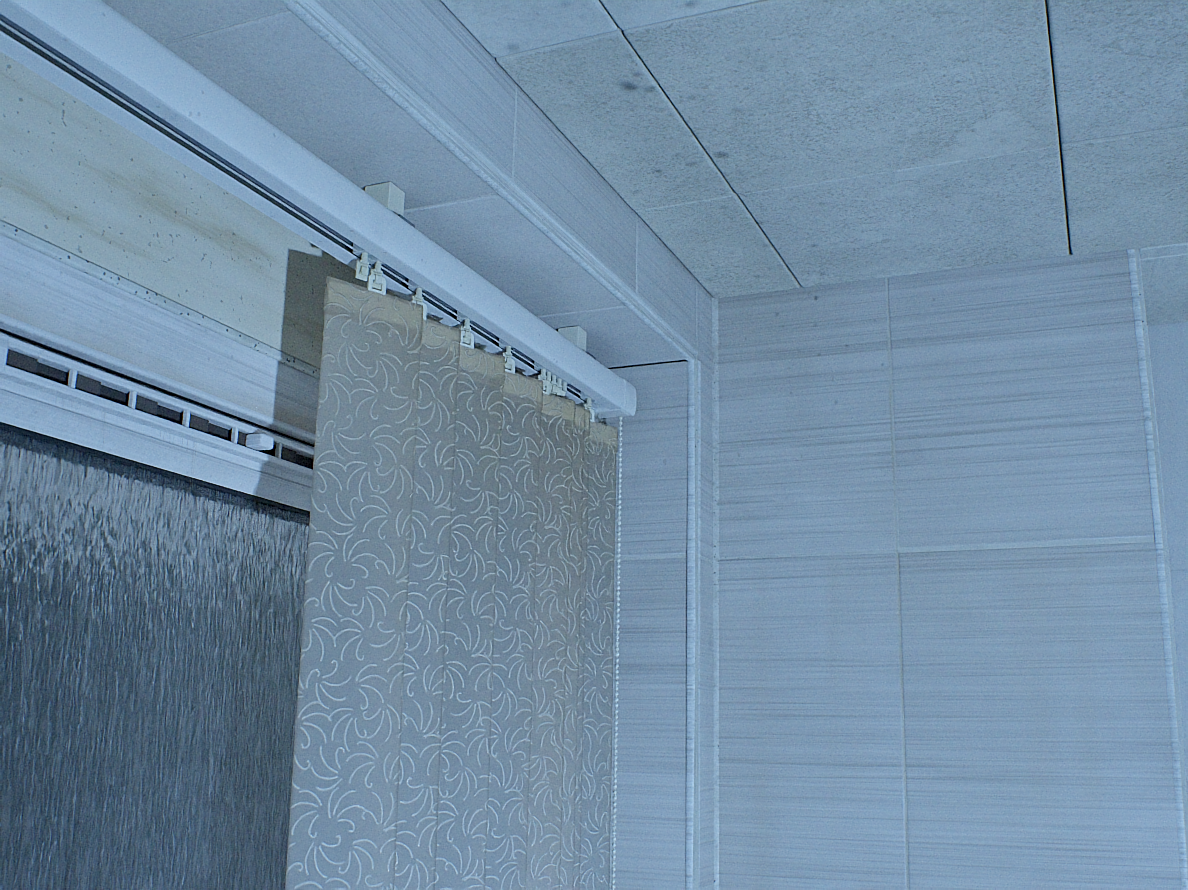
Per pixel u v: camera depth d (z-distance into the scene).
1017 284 1.292
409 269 0.926
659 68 0.928
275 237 0.955
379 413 0.900
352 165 0.899
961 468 1.272
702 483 1.337
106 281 0.782
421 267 0.932
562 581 1.158
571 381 1.217
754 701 1.303
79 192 0.766
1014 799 1.176
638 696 1.291
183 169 0.860
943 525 1.266
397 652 0.878
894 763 1.230
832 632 1.287
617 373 1.391
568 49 0.905
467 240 1.035
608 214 1.131
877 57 0.905
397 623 0.882
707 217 1.202
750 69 0.927
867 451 1.317
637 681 1.296
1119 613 1.177
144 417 0.817
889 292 1.348
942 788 1.206
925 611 1.253
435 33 0.842
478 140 0.892
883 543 1.287
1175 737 1.131
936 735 1.220
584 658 1.223
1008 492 1.247
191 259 0.861
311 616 0.831
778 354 1.384
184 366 0.851
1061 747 1.170
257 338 0.925
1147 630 1.163
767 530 1.341
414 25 0.815
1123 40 0.873
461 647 0.987
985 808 1.185
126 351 0.800
